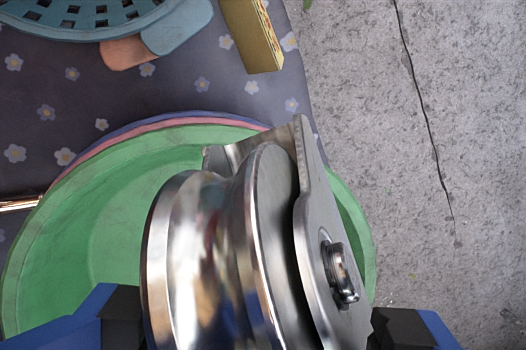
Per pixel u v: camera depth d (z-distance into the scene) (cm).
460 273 162.7
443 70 134.5
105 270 40.6
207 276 8.7
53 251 34.0
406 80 132.6
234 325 8.2
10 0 31.1
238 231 8.3
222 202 9.7
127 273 41.2
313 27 120.8
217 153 15.8
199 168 39.6
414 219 149.8
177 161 38.7
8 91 39.9
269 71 40.9
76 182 28.9
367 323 13.2
